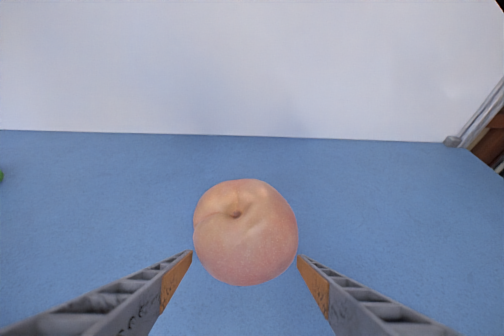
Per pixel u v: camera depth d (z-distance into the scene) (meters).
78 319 0.058
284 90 0.563
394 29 0.470
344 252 0.389
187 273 0.352
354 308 0.076
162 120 0.621
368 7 0.444
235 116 0.614
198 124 0.631
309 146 0.630
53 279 0.338
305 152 0.607
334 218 0.444
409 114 0.610
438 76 0.538
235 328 0.300
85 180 0.497
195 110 0.601
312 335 0.297
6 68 0.522
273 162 0.569
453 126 0.637
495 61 0.514
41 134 0.627
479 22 0.460
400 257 0.385
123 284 0.086
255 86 0.556
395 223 0.440
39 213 0.427
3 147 0.576
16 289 0.326
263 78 0.542
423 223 0.442
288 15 0.453
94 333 0.052
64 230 0.402
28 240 0.385
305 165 0.565
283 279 0.351
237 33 0.475
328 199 0.482
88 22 0.460
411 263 0.378
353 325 0.076
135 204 0.452
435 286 0.351
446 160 0.606
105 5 0.441
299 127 0.639
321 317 0.313
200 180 0.511
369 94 0.570
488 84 0.552
